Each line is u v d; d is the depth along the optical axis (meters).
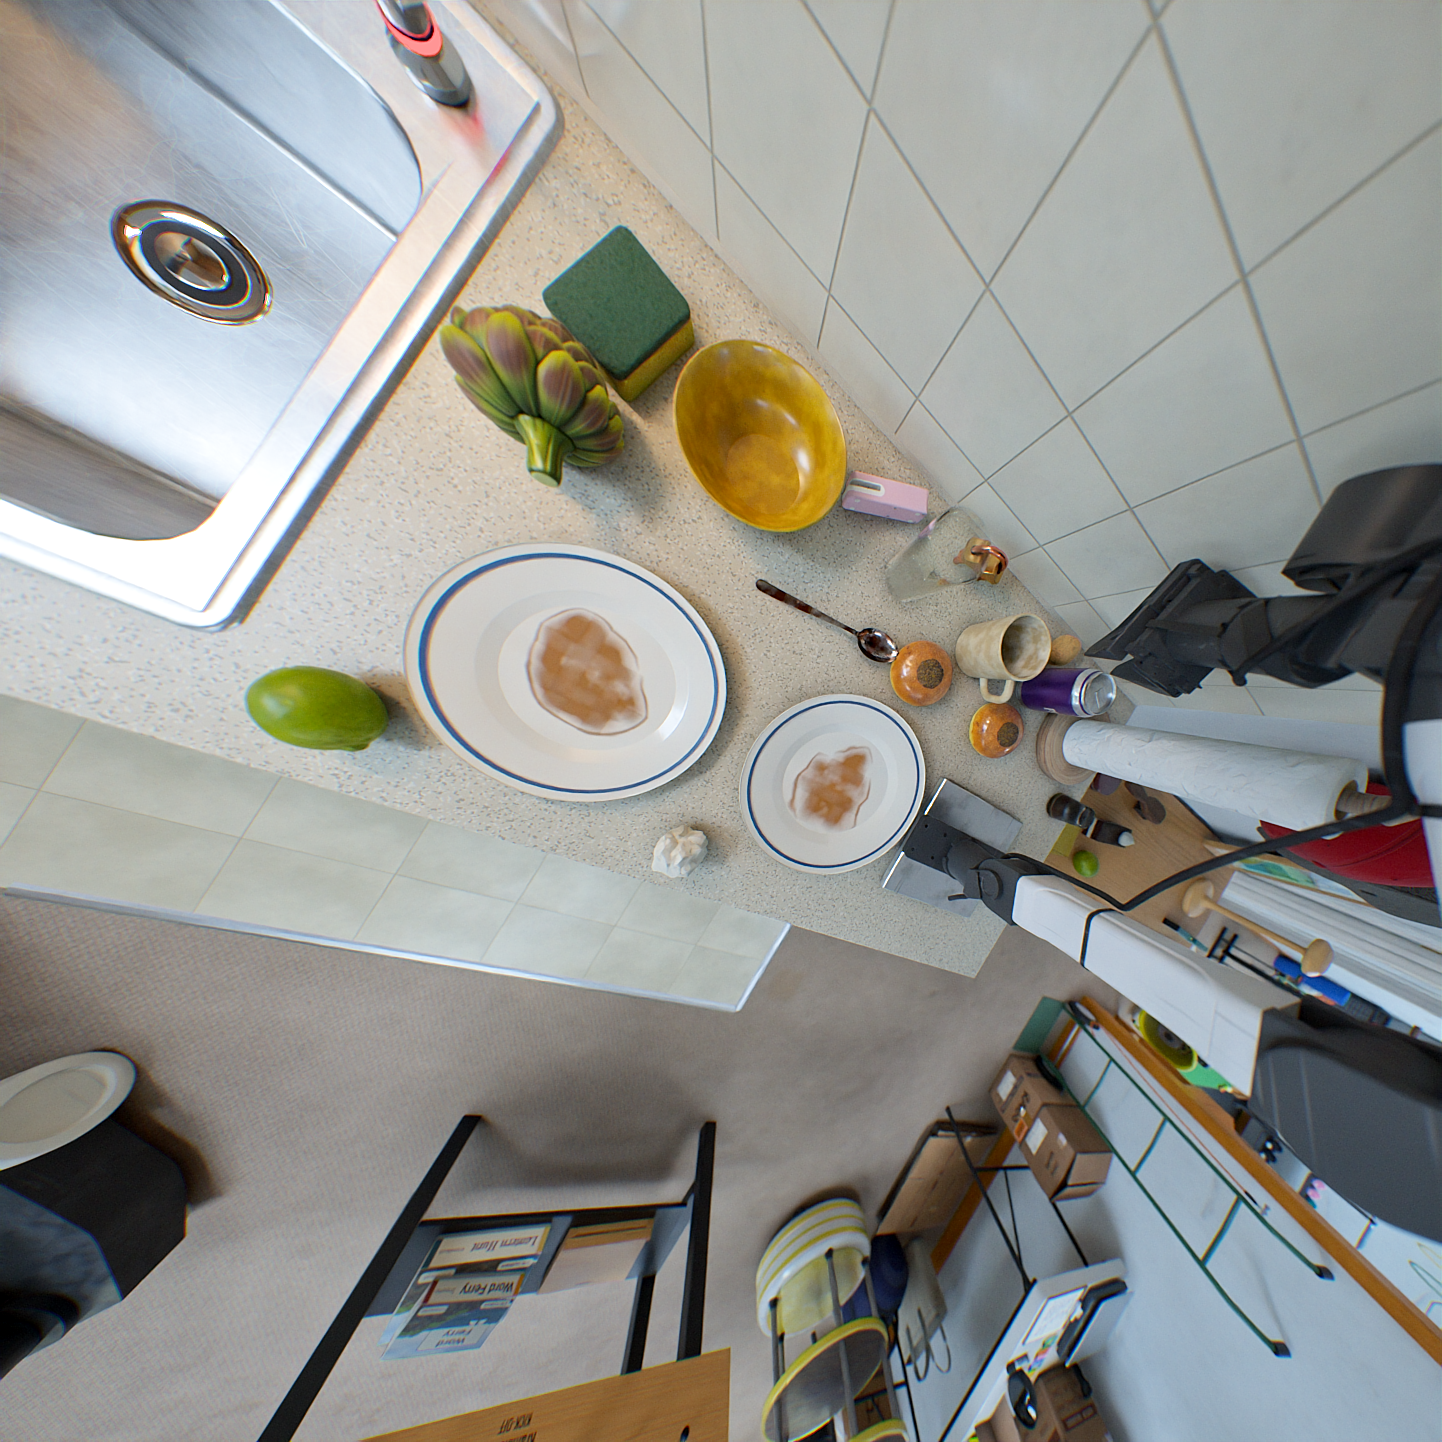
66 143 0.286
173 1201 0.928
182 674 0.256
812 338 0.344
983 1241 2.205
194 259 0.314
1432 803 0.170
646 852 0.393
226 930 0.907
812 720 0.416
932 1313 1.980
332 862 0.953
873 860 0.503
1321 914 1.627
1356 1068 0.170
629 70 0.241
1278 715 0.468
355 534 0.272
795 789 0.435
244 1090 0.981
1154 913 1.052
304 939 0.961
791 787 0.433
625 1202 1.473
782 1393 1.400
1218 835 1.130
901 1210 2.058
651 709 0.363
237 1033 0.953
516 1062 1.216
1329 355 0.192
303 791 0.908
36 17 0.273
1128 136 0.167
